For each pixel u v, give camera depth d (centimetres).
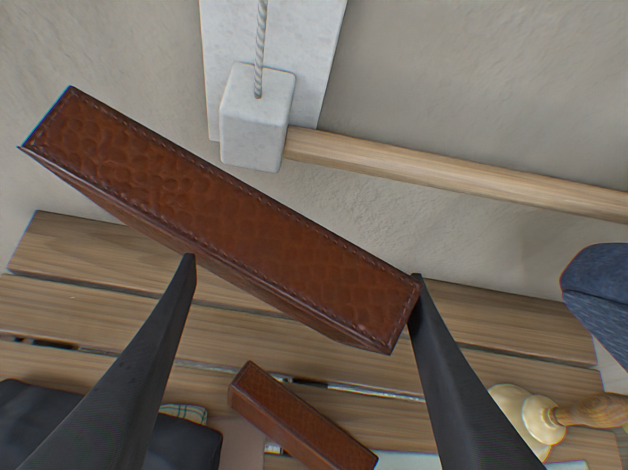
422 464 41.7
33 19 26.9
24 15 26.7
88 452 8.4
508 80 26.8
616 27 23.1
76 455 8.3
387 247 46.9
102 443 8.6
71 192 44.4
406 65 26.7
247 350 44.4
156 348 10.7
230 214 12.8
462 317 50.3
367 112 30.4
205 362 43.3
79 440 8.6
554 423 38.6
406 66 26.7
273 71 26.0
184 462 34.4
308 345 45.7
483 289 52.7
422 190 37.4
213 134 32.4
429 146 32.6
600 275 26.4
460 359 11.6
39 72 30.6
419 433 43.2
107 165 12.6
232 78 25.1
